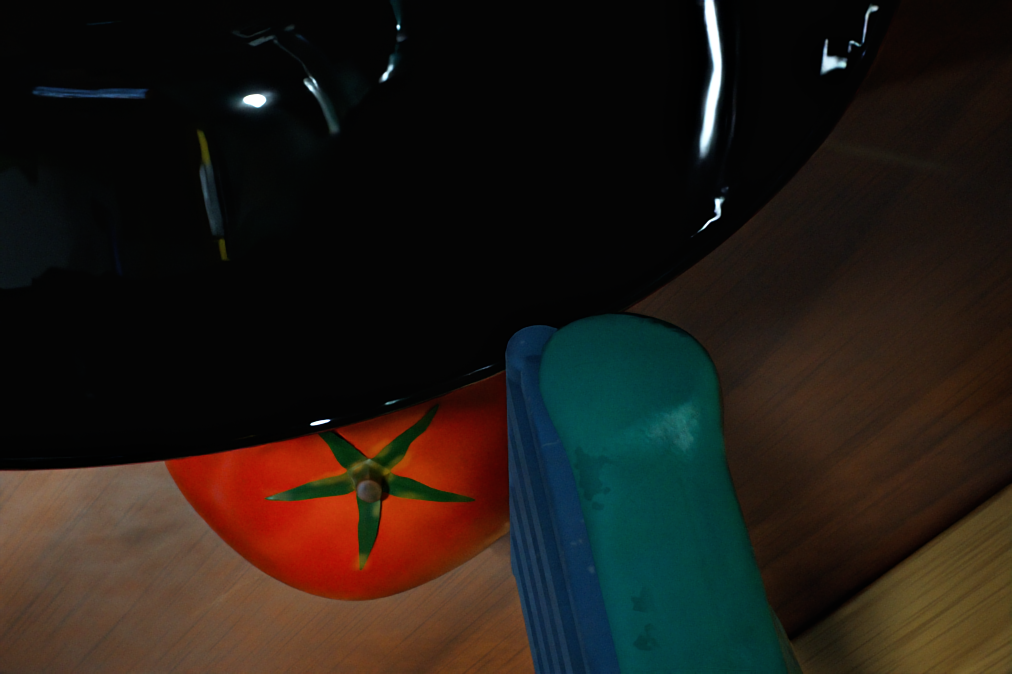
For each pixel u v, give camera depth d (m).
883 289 0.423
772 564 0.522
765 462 0.476
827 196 0.392
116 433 0.274
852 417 0.465
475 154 0.275
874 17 0.224
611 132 0.265
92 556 0.460
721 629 0.133
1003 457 0.495
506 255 0.272
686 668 0.131
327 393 0.275
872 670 0.529
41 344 0.276
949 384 0.460
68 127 0.280
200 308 0.280
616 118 0.264
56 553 0.456
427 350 0.274
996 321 0.441
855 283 0.419
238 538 0.349
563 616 0.137
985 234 0.412
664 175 0.259
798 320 0.427
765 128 0.247
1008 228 0.412
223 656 0.513
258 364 0.278
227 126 0.282
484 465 0.339
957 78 0.368
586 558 0.137
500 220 0.273
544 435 0.143
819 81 0.237
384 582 0.352
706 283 0.410
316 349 0.277
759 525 0.503
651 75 0.260
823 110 0.237
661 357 0.147
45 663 0.500
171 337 0.279
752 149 0.248
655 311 0.415
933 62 0.363
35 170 0.279
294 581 0.354
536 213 0.271
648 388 0.144
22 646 0.490
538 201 0.271
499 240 0.273
